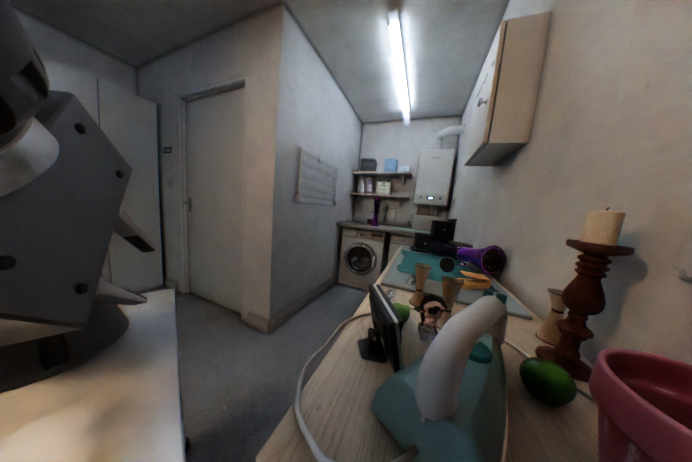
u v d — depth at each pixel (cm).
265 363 122.5
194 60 157.0
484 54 143.6
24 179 7.4
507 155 81.4
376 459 17.5
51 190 9.2
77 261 10.1
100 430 24.5
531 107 65.0
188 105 174.2
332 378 25.9
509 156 81.5
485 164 97.8
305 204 175.7
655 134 27.6
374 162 265.1
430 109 229.2
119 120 158.4
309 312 187.0
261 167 138.6
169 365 35.8
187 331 143.7
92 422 25.3
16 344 28.5
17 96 5.8
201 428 83.4
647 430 12.0
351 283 256.0
